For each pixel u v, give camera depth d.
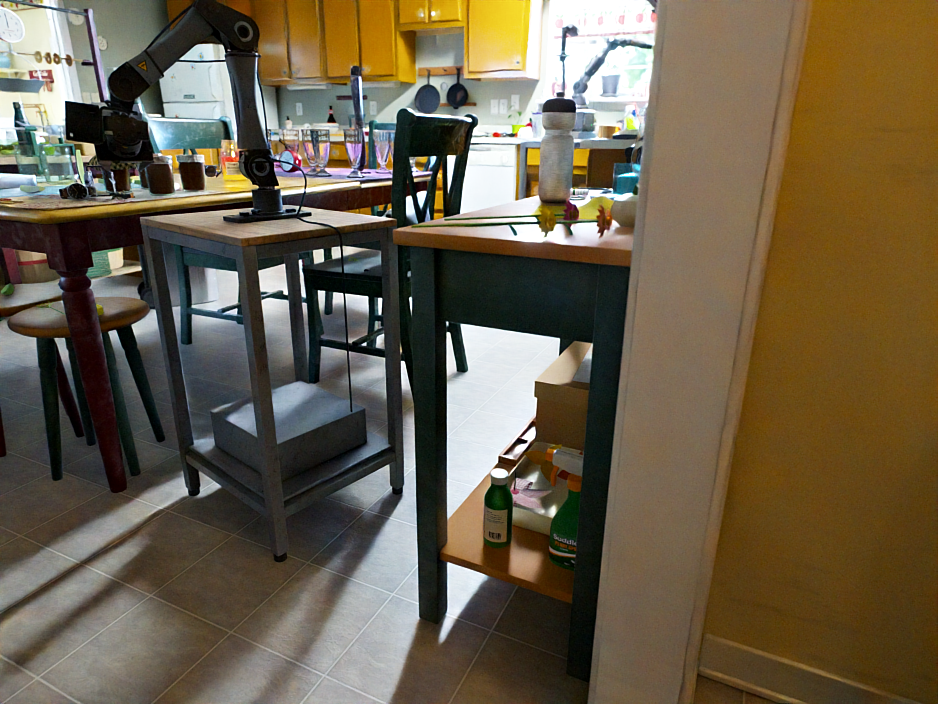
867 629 0.961
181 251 2.613
